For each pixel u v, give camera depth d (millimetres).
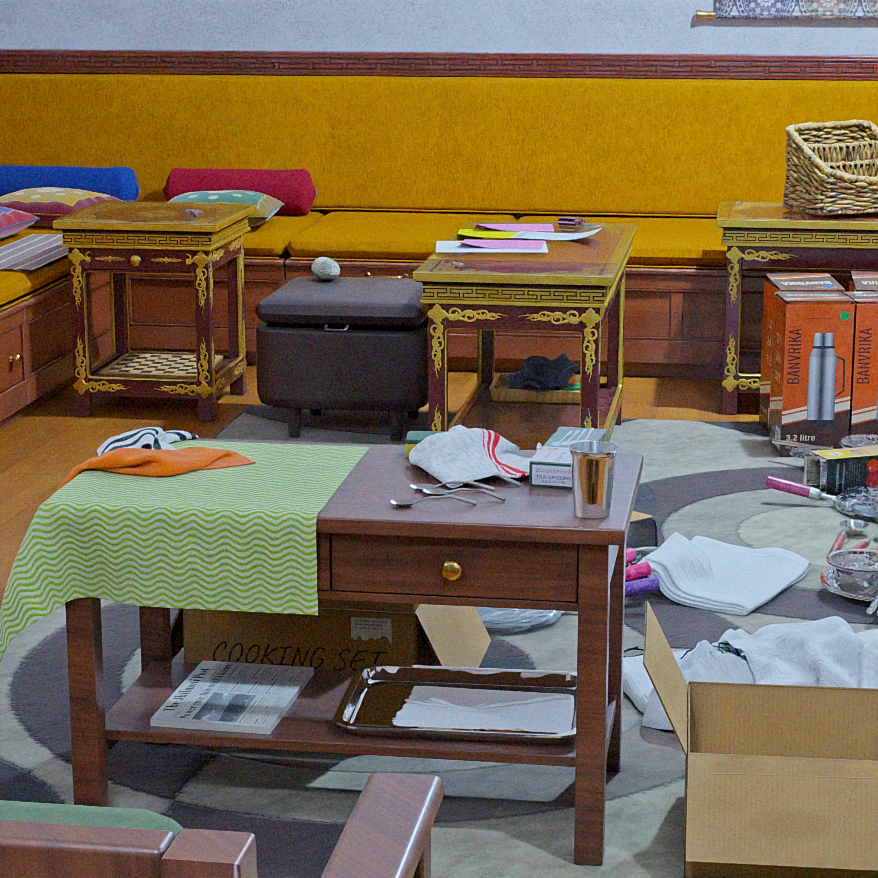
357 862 1827
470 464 3371
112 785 3535
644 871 3205
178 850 1258
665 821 3388
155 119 7694
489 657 4173
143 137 7716
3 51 7746
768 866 3155
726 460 5781
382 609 3772
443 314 5250
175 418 6337
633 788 3522
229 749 3694
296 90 7589
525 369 6052
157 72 7674
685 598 4513
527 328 5227
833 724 3421
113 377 6309
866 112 7294
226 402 6561
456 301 5220
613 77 7424
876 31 7335
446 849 3283
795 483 5306
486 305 5229
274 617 3819
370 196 7636
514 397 5995
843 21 7345
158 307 7128
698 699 3439
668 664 3327
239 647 3845
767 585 4575
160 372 6369
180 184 7541
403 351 5855
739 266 6276
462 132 7528
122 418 6338
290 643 3825
